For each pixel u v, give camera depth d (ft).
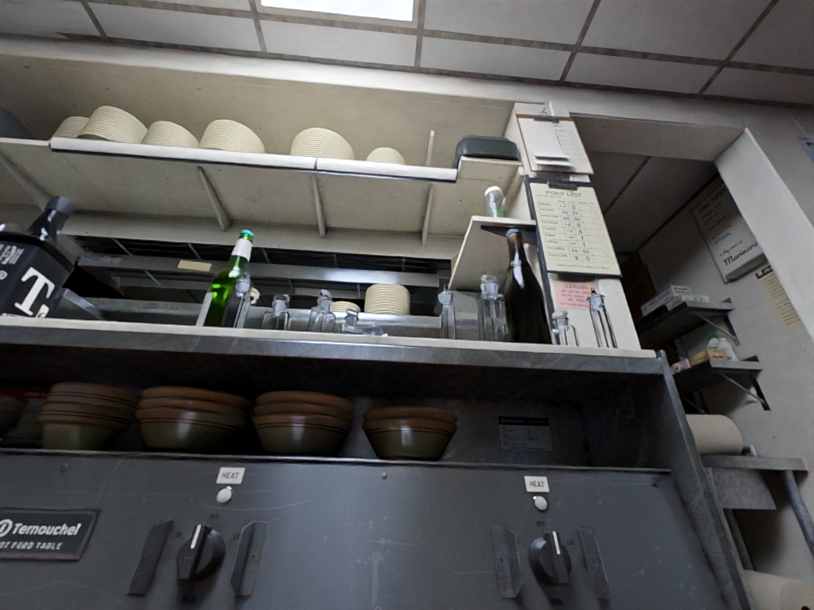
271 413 1.485
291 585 1.102
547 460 1.949
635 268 8.082
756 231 4.459
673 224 7.058
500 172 4.240
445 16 4.187
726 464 4.521
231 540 1.161
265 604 1.069
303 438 1.484
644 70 4.662
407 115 4.810
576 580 1.169
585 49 4.458
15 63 4.321
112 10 4.212
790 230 4.079
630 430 1.658
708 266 6.228
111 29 4.386
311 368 1.613
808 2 3.995
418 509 1.262
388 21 4.235
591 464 1.949
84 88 4.585
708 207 6.260
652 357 1.514
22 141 4.049
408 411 1.519
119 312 3.482
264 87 4.521
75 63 4.298
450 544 1.203
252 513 1.213
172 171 4.339
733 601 1.142
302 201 4.736
